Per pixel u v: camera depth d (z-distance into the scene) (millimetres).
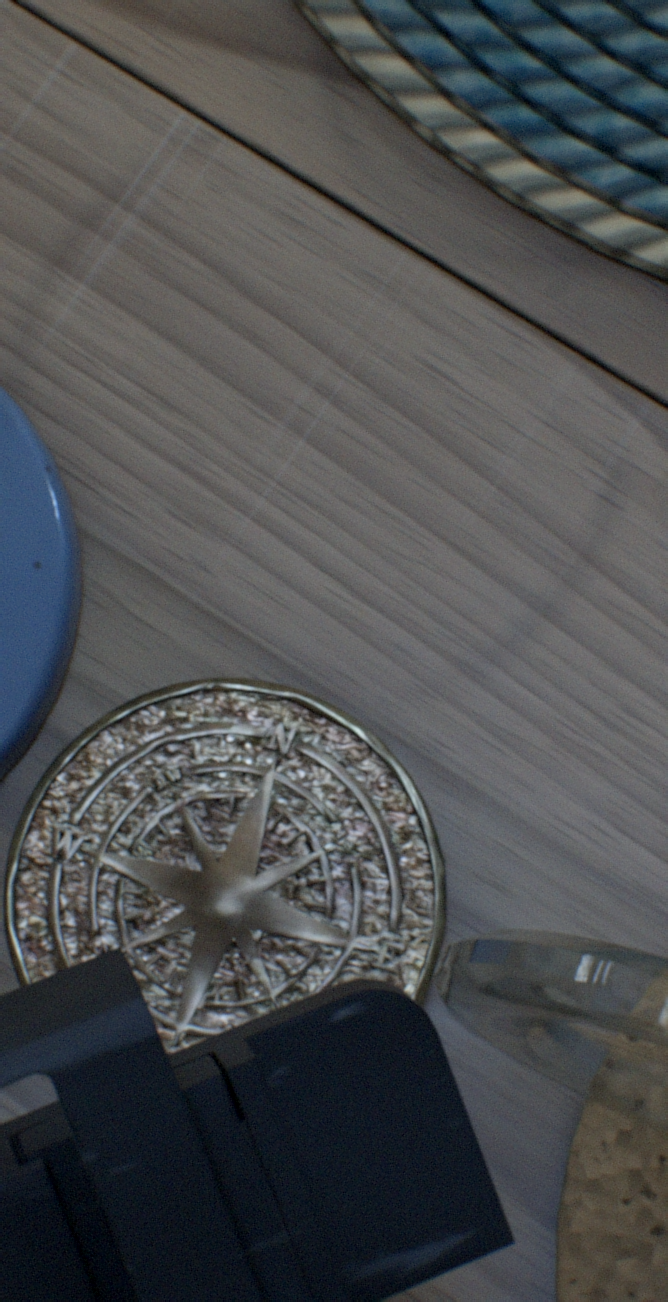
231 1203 294
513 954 519
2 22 552
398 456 535
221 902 505
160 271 542
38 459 527
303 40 550
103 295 542
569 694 527
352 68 545
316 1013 301
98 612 531
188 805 508
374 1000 302
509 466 535
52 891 505
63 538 525
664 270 536
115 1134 278
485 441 536
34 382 539
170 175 546
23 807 525
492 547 532
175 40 550
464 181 544
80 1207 291
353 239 543
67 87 549
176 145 547
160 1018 501
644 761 525
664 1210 504
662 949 519
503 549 532
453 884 521
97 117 548
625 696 527
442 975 519
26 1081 517
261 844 507
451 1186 306
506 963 519
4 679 519
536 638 529
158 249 543
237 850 506
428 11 545
